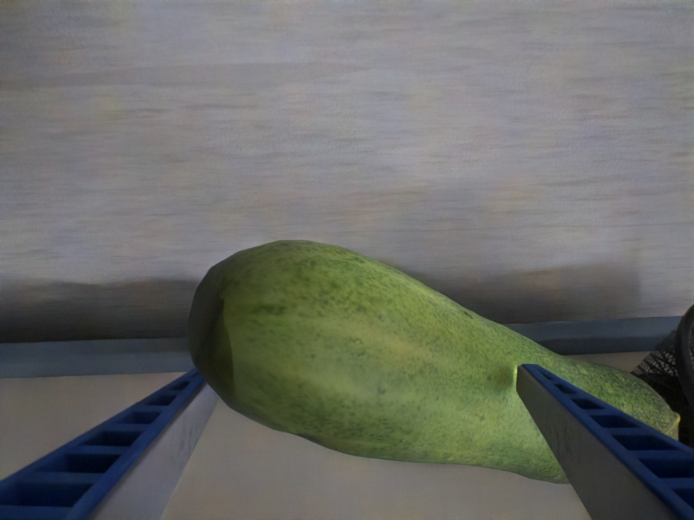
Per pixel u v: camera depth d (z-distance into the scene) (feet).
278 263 0.344
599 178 0.858
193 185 0.825
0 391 0.932
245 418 0.910
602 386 0.529
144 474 0.272
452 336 0.399
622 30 0.649
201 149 0.768
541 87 0.711
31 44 0.623
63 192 0.821
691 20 0.641
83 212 0.860
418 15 0.621
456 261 1.023
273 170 0.808
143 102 0.698
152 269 0.993
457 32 0.641
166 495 0.304
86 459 0.273
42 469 0.258
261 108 0.716
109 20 0.606
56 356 0.895
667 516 0.222
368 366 0.349
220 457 0.872
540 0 0.613
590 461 0.297
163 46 0.636
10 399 0.923
